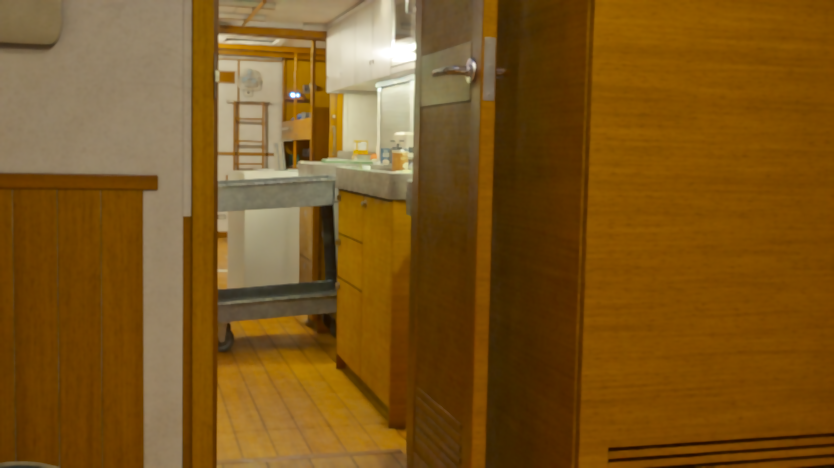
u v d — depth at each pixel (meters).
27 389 2.226
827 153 1.991
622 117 1.864
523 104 2.159
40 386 2.233
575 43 1.902
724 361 1.969
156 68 2.245
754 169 1.950
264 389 4.276
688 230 1.922
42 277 2.214
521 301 2.173
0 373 2.208
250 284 6.056
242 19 7.790
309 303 5.059
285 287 5.454
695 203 1.921
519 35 2.181
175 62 2.255
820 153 1.987
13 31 2.125
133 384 2.287
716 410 1.974
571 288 1.923
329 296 5.077
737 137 1.933
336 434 3.625
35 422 2.237
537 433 2.088
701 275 1.938
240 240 6.127
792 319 2.003
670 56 1.880
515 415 2.210
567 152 1.939
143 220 2.266
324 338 5.451
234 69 11.175
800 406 2.026
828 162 1.994
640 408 1.927
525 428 2.153
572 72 1.916
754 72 1.931
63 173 2.211
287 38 9.005
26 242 2.199
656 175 1.893
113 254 2.251
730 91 1.921
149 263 2.277
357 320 4.235
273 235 6.083
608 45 1.844
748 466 2.006
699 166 1.916
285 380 4.449
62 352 2.239
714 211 1.934
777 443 2.020
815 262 2.006
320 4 7.184
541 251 2.065
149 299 2.284
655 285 1.913
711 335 1.956
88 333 2.251
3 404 2.215
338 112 8.396
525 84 2.148
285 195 4.979
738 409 1.987
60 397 2.246
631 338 1.909
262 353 5.021
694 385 1.955
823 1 1.959
